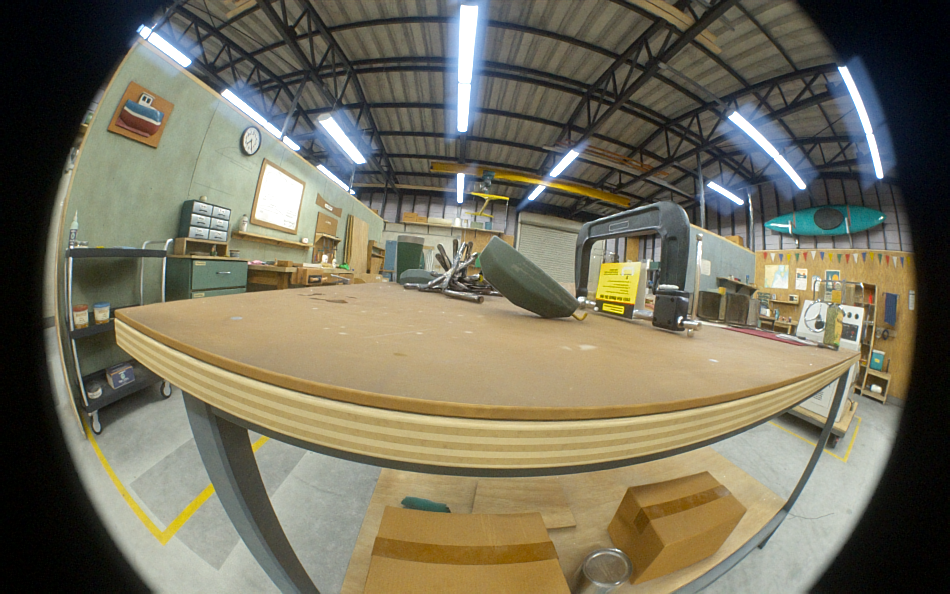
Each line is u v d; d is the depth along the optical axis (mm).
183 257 1034
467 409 77
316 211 3382
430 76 3604
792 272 2970
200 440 107
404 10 1955
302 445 113
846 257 1422
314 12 1471
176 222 1061
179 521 249
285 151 2285
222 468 110
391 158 6514
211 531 321
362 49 2688
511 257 295
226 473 111
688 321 274
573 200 8187
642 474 766
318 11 1552
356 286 508
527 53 2835
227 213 1514
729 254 3049
